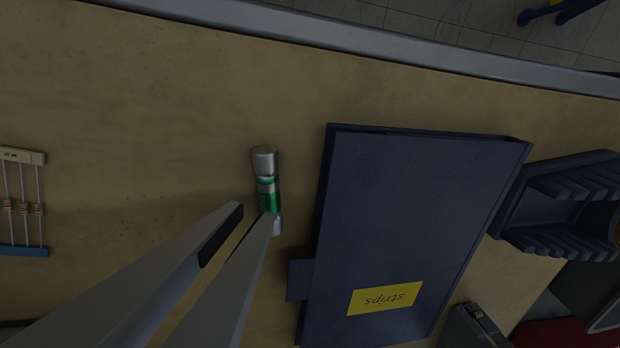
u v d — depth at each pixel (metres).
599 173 0.169
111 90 0.102
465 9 0.900
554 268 0.267
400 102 0.135
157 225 0.135
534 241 0.184
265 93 0.117
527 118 0.162
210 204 0.136
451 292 0.210
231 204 0.115
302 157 0.136
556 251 0.178
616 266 0.300
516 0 0.930
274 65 0.112
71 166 0.112
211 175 0.129
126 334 0.068
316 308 0.175
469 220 0.170
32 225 0.120
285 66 0.113
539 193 0.188
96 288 0.071
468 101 0.145
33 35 0.090
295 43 0.112
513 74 0.144
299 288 0.161
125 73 0.100
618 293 0.294
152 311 0.076
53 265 0.131
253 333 0.198
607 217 0.192
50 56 0.093
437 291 0.204
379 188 0.138
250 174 0.134
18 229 0.119
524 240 0.183
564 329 0.411
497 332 0.230
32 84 0.096
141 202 0.127
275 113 0.122
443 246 0.177
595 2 0.861
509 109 0.155
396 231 0.158
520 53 1.035
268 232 0.105
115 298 0.069
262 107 0.119
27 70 0.094
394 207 0.148
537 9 0.966
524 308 0.297
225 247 0.152
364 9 0.821
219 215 0.107
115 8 0.093
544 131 0.171
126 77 0.101
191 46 0.101
